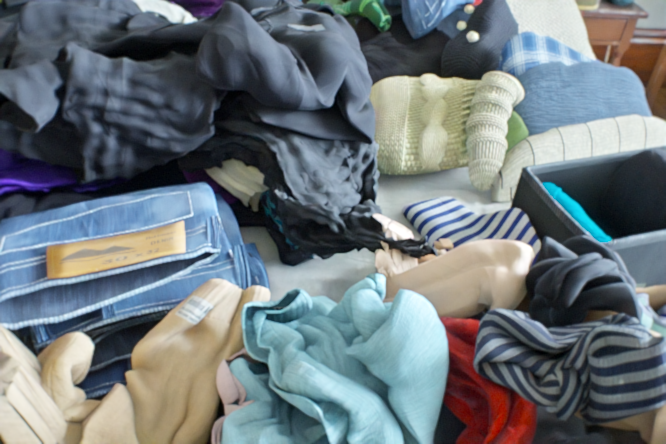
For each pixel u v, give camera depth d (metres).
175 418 0.422
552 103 0.868
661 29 2.307
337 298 0.623
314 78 0.603
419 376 0.351
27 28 0.749
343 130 0.633
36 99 0.526
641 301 0.518
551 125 0.856
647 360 0.309
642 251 0.565
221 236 0.538
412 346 0.350
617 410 0.319
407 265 0.543
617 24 1.819
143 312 0.474
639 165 0.646
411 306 0.370
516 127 0.831
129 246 0.480
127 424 0.383
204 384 0.433
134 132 0.592
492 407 0.353
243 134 0.628
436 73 1.005
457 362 0.366
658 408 0.316
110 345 0.504
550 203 0.595
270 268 0.661
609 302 0.371
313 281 0.642
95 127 0.578
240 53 0.563
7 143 0.591
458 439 0.365
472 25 0.995
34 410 0.343
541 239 0.625
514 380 0.343
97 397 0.504
